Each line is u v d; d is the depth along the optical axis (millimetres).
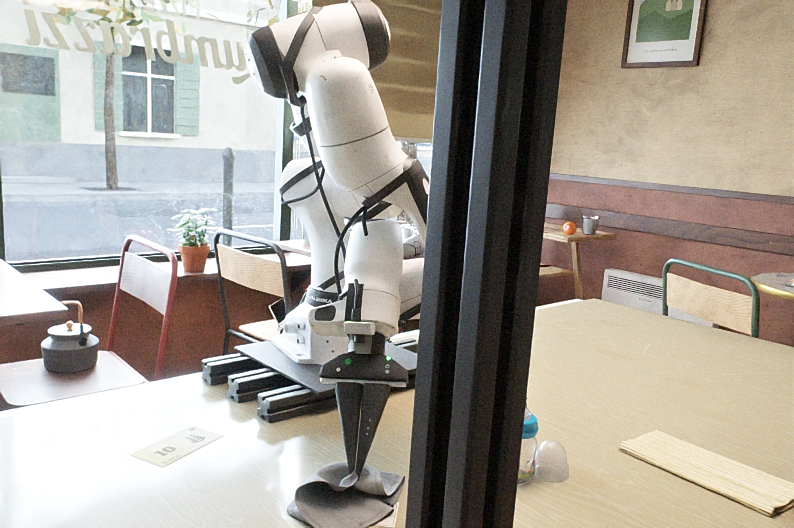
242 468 994
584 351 1670
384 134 989
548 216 3949
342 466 976
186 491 923
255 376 1250
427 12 3488
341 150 973
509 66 138
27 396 1862
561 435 1178
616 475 1046
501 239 147
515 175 153
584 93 3730
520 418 164
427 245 158
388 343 1478
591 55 3680
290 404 1173
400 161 997
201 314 2917
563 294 3935
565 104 3824
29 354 2486
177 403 1208
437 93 151
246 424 1141
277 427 1138
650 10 3406
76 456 998
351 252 1019
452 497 158
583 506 950
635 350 1706
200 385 1298
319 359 1315
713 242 3265
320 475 925
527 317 158
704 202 3296
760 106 3078
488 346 150
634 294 3504
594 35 3657
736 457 1135
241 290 3026
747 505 975
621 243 3638
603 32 3617
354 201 1256
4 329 2415
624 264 3635
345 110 952
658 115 3432
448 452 158
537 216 154
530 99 148
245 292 3042
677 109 3358
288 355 1352
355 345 958
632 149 3550
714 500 989
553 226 3777
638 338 1816
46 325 2506
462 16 145
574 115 3788
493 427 164
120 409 1168
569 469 1056
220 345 3006
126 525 837
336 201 1272
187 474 967
